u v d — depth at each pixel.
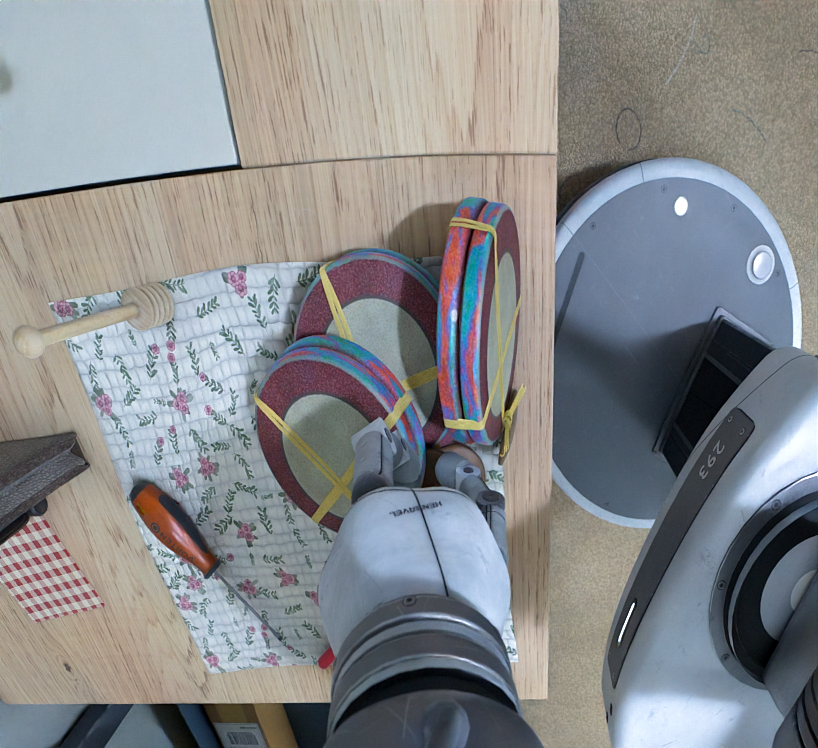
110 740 0.595
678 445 0.789
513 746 0.116
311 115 0.234
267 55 0.218
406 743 0.106
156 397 0.305
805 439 0.249
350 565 0.154
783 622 0.314
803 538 0.281
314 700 0.460
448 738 0.096
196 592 0.389
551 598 1.315
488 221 0.204
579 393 0.806
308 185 0.251
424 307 0.251
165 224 0.254
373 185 0.254
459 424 0.239
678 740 0.370
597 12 0.698
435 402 0.278
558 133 0.787
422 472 0.283
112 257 0.260
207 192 0.248
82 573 0.373
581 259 0.697
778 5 0.691
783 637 0.311
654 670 0.331
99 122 0.225
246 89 0.225
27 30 0.201
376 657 0.125
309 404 0.248
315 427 0.257
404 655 0.123
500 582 0.177
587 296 0.726
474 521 0.170
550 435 0.337
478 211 0.210
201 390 0.305
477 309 0.203
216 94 0.225
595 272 0.708
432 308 0.251
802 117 0.774
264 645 0.422
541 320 0.297
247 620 0.407
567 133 0.787
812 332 0.973
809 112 0.770
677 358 0.779
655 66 0.737
